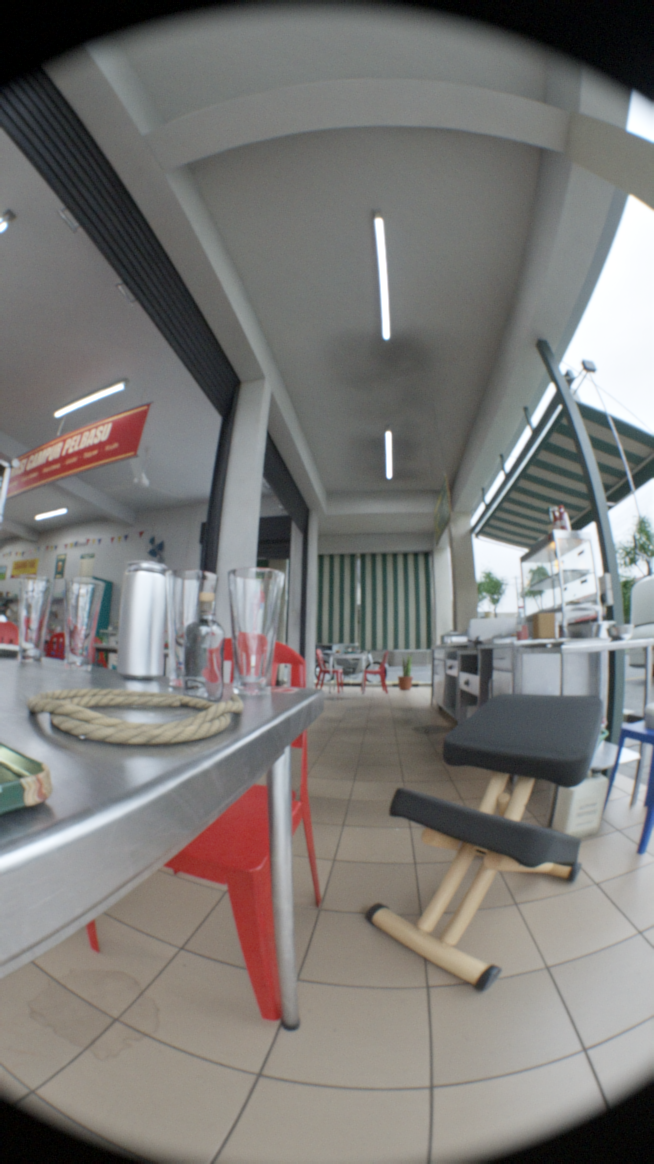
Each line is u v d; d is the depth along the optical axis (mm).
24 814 57
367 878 900
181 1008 303
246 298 1981
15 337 1786
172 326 1605
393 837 1183
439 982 397
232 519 2344
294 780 1886
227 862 436
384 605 7491
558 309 1425
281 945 336
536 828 452
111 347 2321
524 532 4259
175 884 784
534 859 415
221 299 1708
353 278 1846
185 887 779
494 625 3035
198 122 426
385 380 2998
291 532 5584
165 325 1547
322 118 476
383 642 7367
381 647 7357
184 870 436
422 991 378
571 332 1619
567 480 2772
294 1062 196
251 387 2544
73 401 2934
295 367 2872
